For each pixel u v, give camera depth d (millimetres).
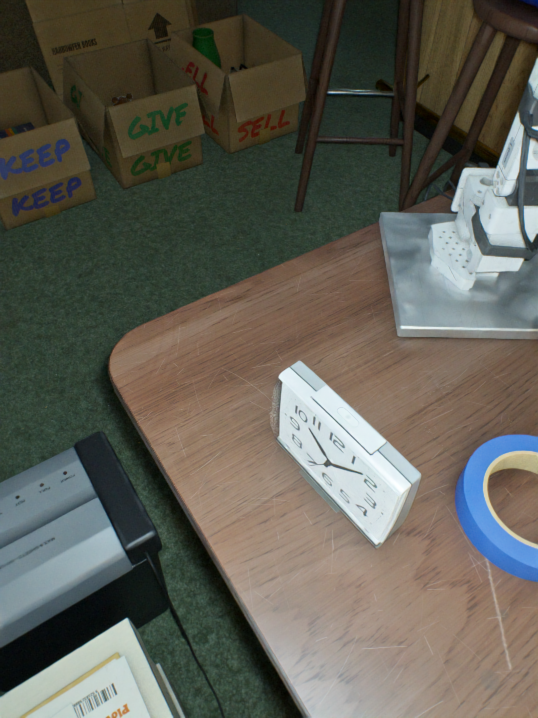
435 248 605
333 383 530
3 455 1299
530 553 409
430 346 560
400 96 1772
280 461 479
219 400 516
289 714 994
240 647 1059
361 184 1973
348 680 379
